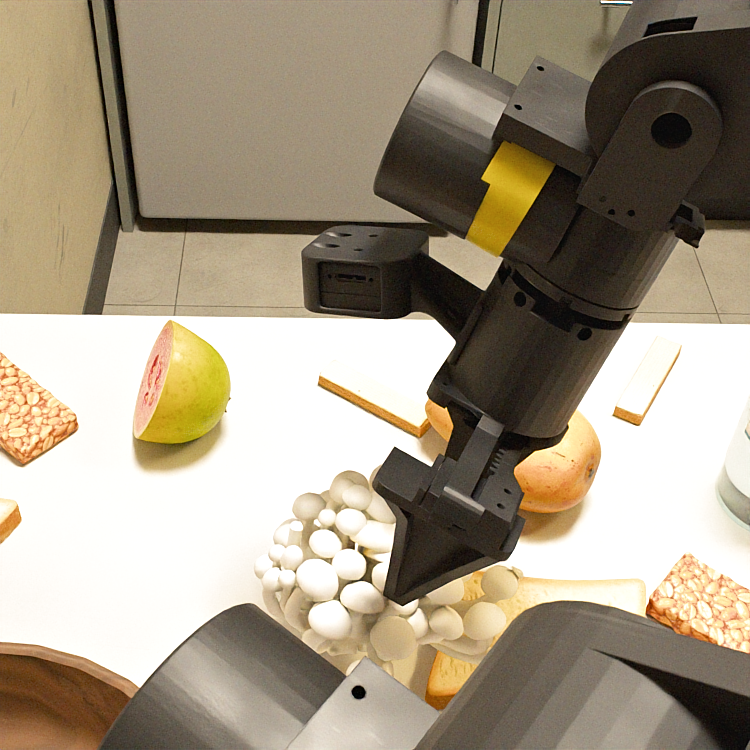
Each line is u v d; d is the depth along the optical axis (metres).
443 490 0.420
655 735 0.172
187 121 1.850
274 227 2.054
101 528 0.650
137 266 1.960
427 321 0.788
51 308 1.519
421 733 0.232
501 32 1.772
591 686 0.178
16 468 0.679
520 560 0.648
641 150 0.378
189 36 1.745
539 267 0.437
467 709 0.186
